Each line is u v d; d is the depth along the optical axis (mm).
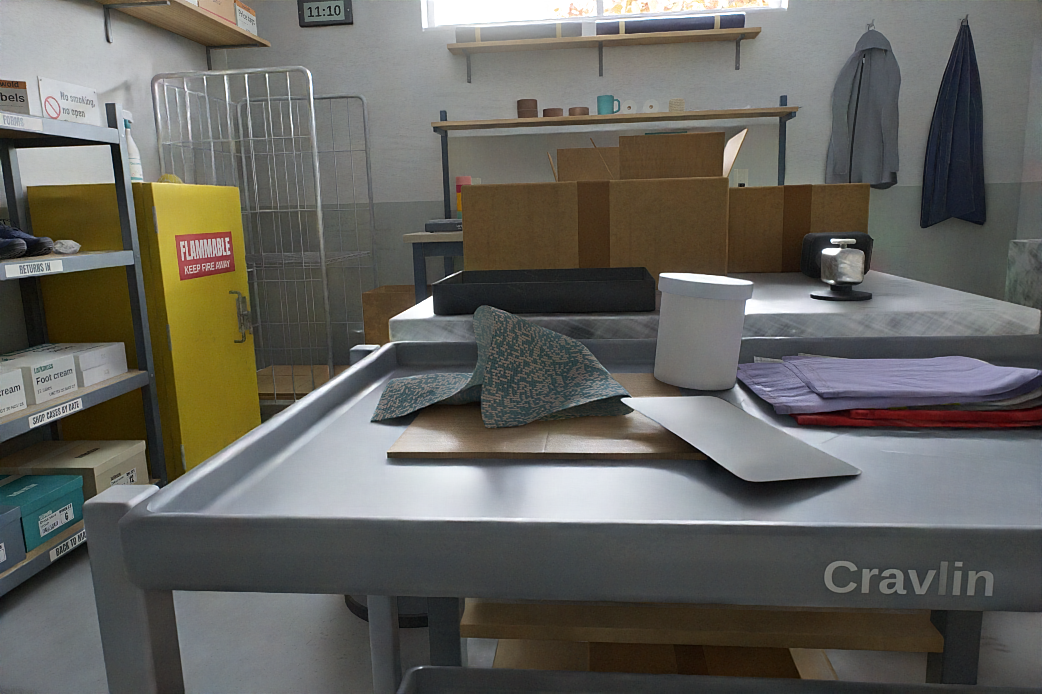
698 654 1079
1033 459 409
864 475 392
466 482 400
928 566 277
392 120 3824
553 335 563
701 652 1084
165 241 2496
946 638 832
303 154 3903
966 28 3425
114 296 2507
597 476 403
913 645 839
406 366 704
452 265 3841
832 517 342
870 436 456
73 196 2457
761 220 1186
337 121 3854
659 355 588
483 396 500
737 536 283
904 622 866
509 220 996
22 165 2479
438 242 3189
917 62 3527
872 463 410
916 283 993
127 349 2538
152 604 342
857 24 3523
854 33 3531
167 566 310
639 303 801
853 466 400
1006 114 3529
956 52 3443
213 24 3238
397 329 810
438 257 3931
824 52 3560
